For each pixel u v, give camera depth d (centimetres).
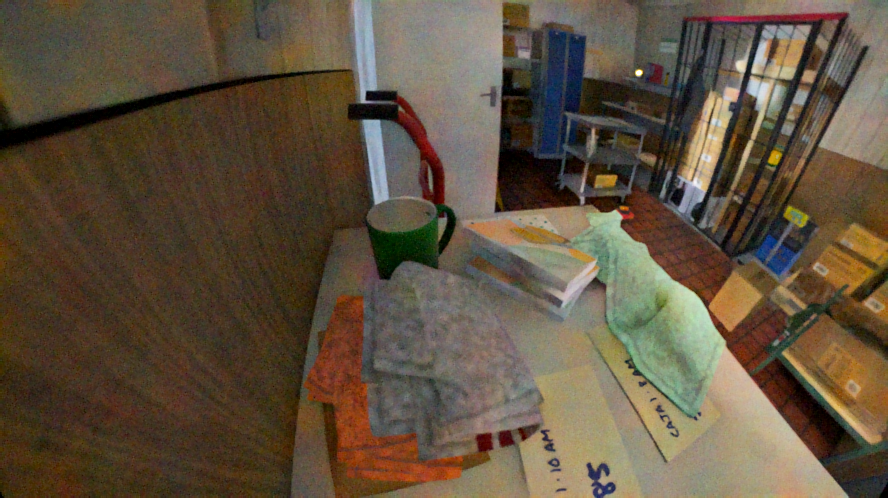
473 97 166.0
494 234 31.6
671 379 19.7
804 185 125.8
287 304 24.2
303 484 14.9
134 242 7.6
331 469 16.0
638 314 26.6
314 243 35.0
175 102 9.8
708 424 15.1
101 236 5.9
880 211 69.8
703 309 26.0
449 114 168.9
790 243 138.7
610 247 32.3
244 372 14.7
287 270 25.5
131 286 7.2
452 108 167.0
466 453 15.9
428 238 28.8
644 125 285.4
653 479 13.2
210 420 10.0
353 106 42.5
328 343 24.9
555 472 15.6
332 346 24.5
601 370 23.0
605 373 22.6
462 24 135.4
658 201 260.8
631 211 240.1
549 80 293.9
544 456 16.8
